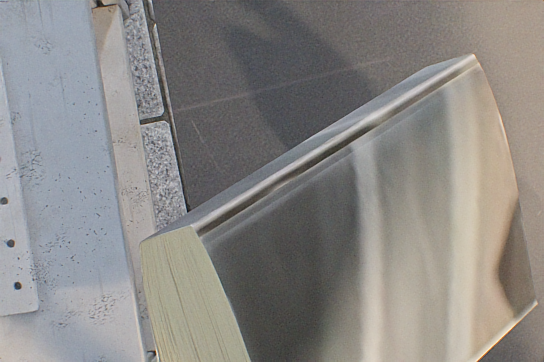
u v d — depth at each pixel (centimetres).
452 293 56.5
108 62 156.4
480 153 58.1
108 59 156.4
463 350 57.2
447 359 56.3
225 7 93.5
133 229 156.0
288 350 48.8
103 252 122.6
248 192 48.6
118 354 122.4
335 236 51.1
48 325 122.4
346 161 52.1
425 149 55.5
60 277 122.5
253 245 48.1
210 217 47.1
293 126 93.3
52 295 122.5
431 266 55.3
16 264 121.5
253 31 93.4
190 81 93.4
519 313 60.6
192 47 93.4
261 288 48.0
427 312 55.2
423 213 55.0
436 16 93.5
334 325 50.7
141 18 170.7
